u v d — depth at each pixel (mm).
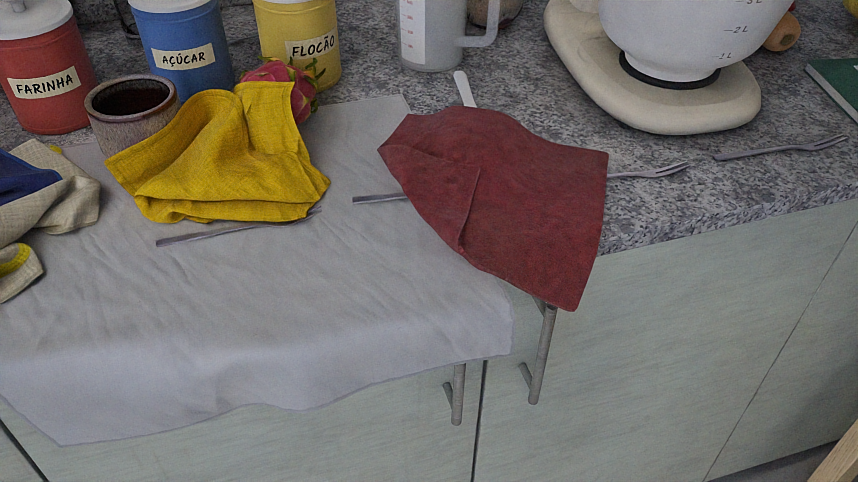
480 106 792
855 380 1144
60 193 634
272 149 680
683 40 675
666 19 663
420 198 647
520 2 911
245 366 529
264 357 529
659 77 756
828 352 1035
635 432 1019
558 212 649
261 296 573
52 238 624
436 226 623
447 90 818
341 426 771
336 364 543
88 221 637
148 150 658
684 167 694
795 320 931
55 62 697
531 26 942
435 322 554
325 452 798
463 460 915
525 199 662
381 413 778
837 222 796
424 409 799
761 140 746
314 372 540
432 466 900
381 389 746
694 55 688
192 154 670
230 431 714
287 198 647
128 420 554
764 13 652
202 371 529
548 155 713
